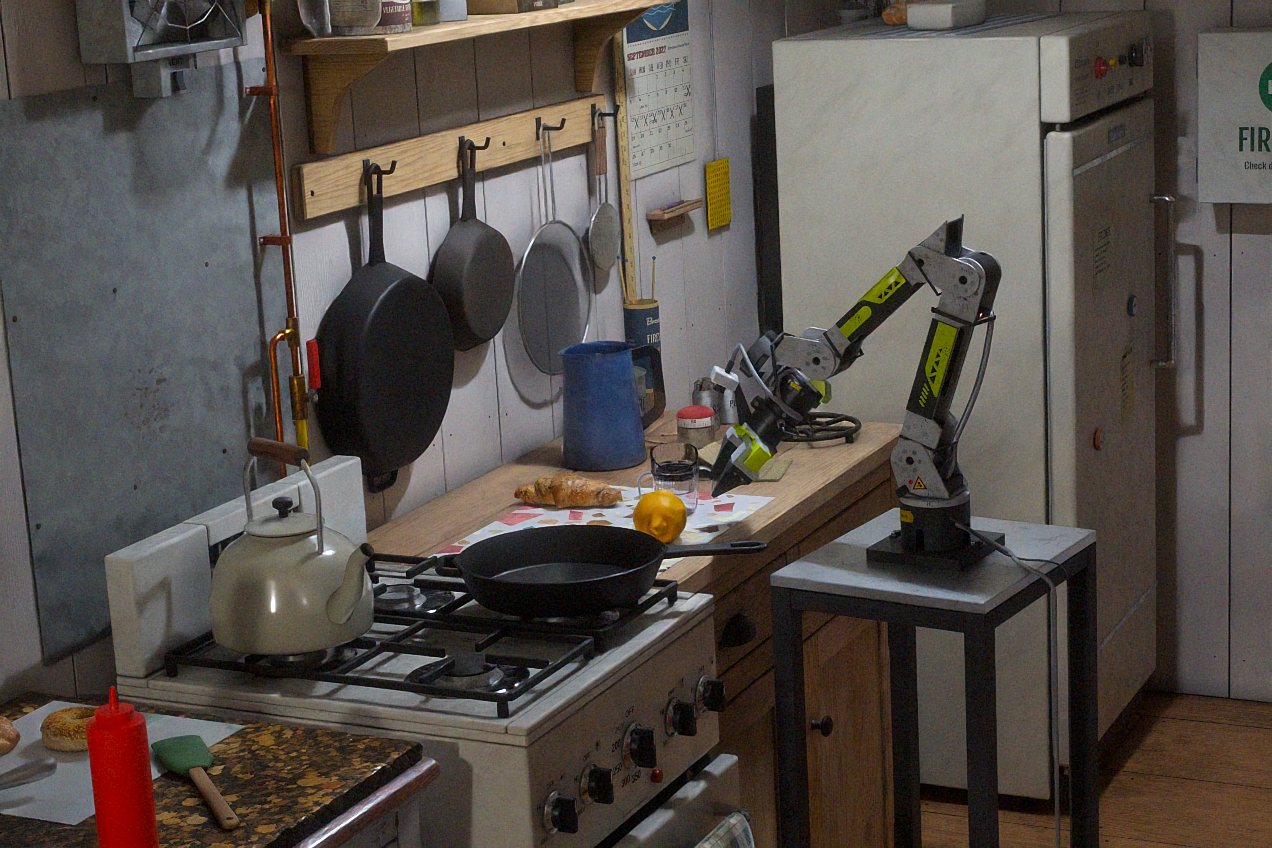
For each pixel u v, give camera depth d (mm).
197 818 2412
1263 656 5124
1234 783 4717
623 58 4151
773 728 3561
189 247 3068
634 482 3681
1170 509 5141
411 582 3206
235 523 3008
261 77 3189
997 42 4281
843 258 4507
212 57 3093
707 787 3017
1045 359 4393
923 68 4352
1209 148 4790
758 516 3454
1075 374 4369
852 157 4452
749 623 3390
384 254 3433
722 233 4566
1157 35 4922
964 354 3191
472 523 3499
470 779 2678
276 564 2815
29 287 2797
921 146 4388
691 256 4445
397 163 3470
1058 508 4432
